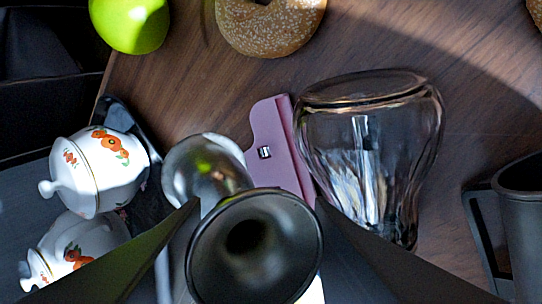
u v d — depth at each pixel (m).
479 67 0.153
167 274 0.067
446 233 0.188
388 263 0.061
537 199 0.099
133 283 0.051
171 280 0.070
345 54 0.188
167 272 0.067
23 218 0.505
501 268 0.175
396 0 0.164
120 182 0.279
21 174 0.547
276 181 0.224
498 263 0.175
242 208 0.085
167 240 0.069
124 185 0.283
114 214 0.401
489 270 0.165
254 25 0.185
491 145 0.161
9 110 0.993
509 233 0.123
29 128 1.137
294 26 0.174
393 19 0.168
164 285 0.065
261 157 0.245
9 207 0.496
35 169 0.574
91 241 0.343
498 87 0.151
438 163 0.179
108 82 0.331
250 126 0.244
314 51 0.198
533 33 0.135
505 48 0.144
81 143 0.265
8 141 1.089
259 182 0.229
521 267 0.116
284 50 0.188
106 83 0.335
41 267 0.308
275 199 0.087
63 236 0.289
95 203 0.263
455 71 0.160
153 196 0.342
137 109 0.315
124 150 0.286
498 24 0.142
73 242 0.334
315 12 0.172
